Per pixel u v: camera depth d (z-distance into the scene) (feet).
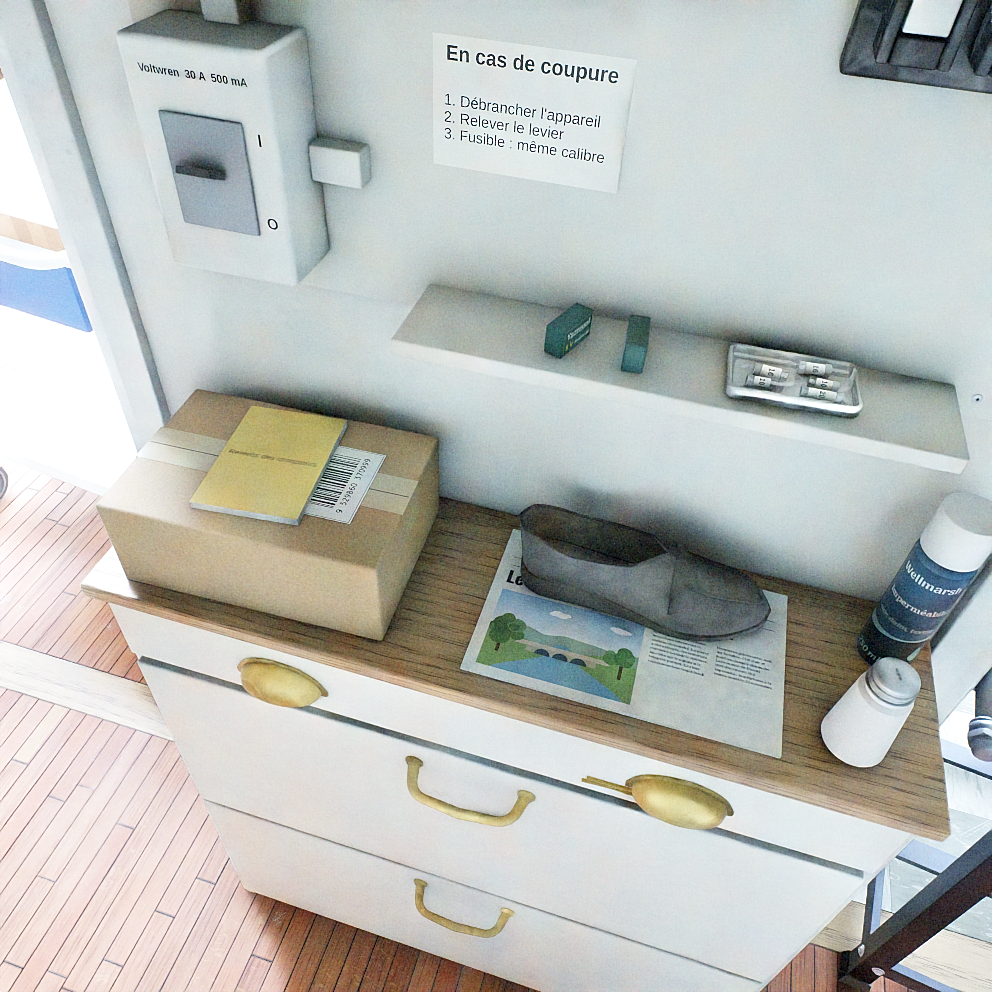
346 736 2.924
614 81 1.868
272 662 2.693
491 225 2.202
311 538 2.403
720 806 2.459
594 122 1.942
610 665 2.539
